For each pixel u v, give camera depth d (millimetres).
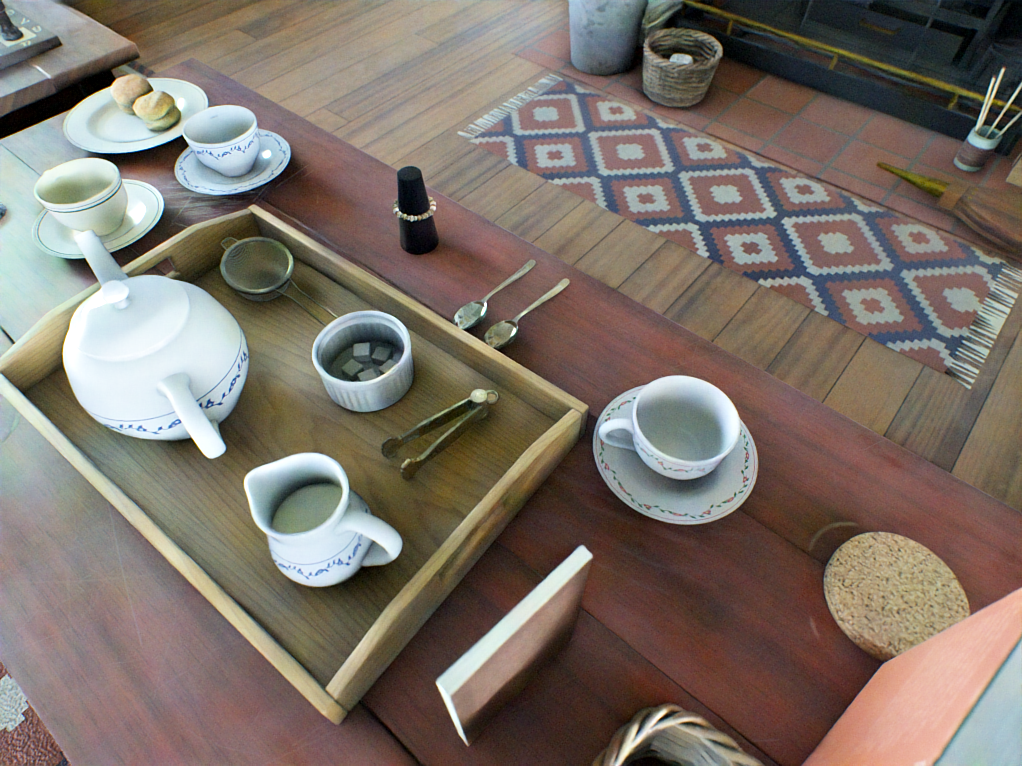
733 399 621
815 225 1388
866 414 1096
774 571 518
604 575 516
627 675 471
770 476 570
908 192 1456
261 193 812
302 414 599
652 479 560
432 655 479
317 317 653
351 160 855
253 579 504
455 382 621
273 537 425
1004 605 345
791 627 492
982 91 1610
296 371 629
